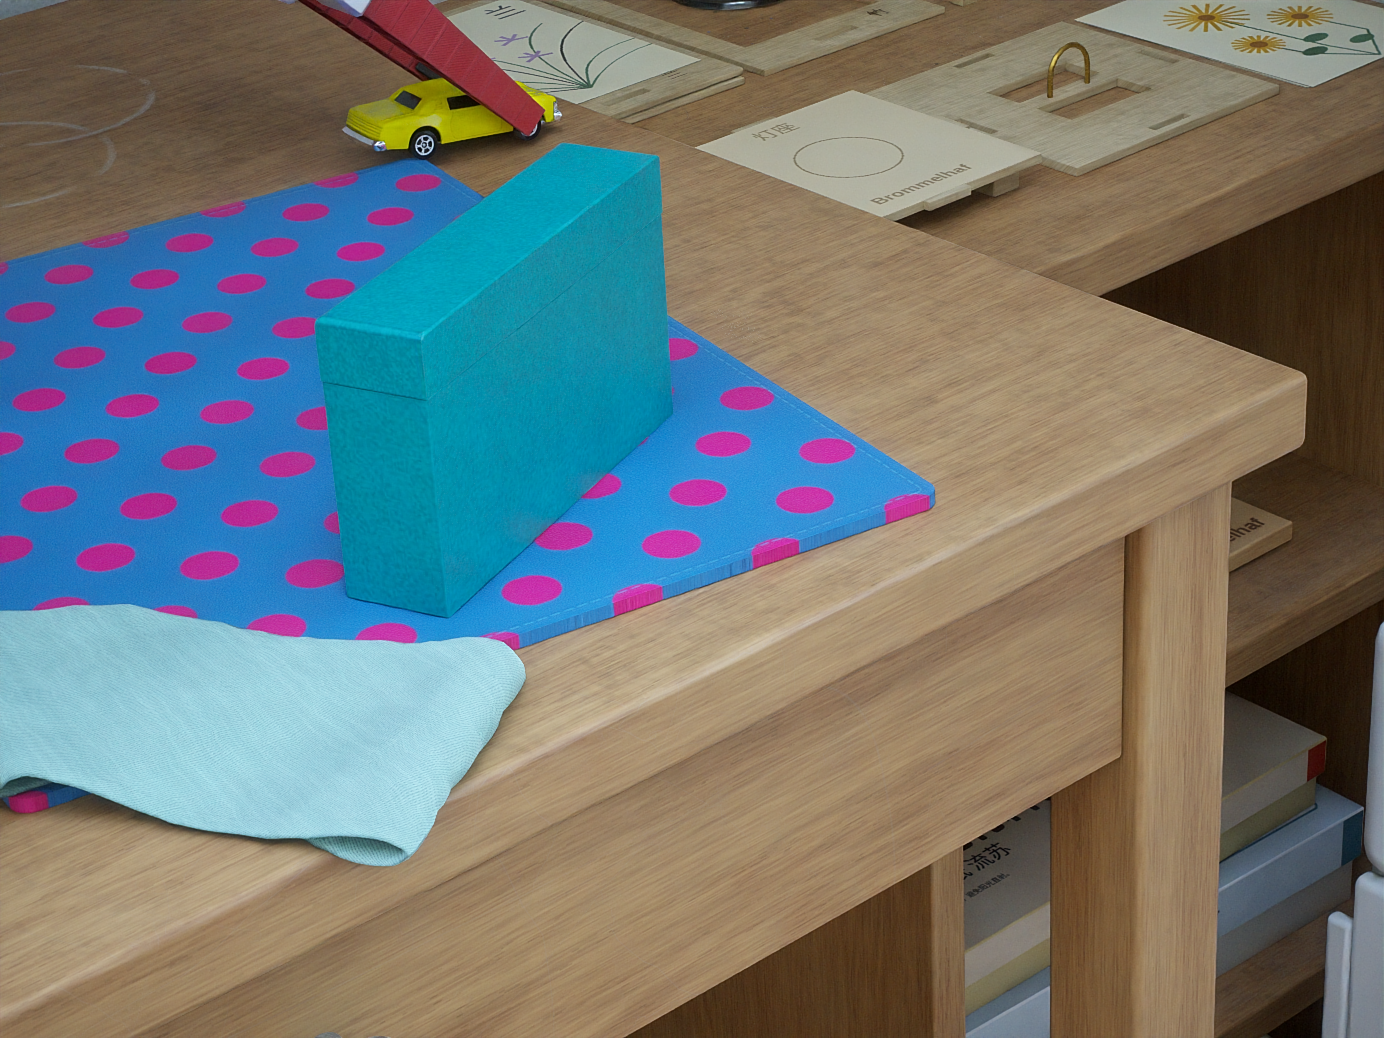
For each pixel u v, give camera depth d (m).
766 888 0.880
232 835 0.744
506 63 1.339
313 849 0.737
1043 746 0.944
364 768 0.752
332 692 0.785
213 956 0.722
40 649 0.808
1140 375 0.940
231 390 0.952
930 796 0.915
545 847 0.815
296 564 0.852
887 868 0.913
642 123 1.287
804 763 0.873
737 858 0.867
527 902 0.817
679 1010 1.390
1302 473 1.461
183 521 0.878
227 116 1.175
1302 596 1.360
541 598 0.829
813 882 0.892
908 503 0.866
